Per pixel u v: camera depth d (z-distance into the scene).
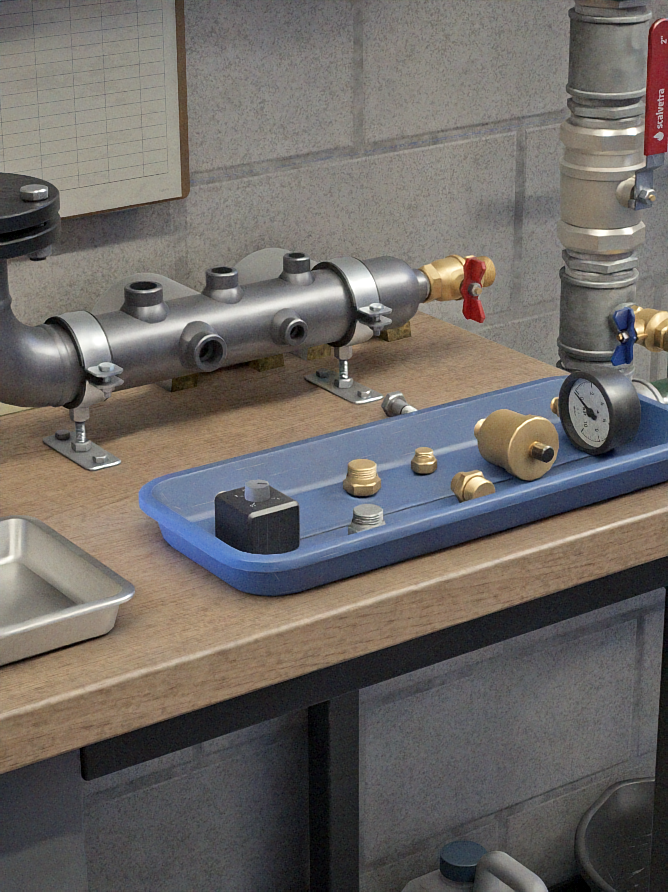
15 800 1.286
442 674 2.269
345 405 1.695
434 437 1.585
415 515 1.478
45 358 1.529
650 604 2.430
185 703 1.295
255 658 1.316
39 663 1.278
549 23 2.080
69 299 1.859
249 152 1.922
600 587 1.539
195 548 1.398
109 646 1.299
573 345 1.971
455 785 2.333
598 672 2.413
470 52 2.034
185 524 1.387
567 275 1.960
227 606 1.351
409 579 1.387
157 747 1.344
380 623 1.369
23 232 1.456
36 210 1.445
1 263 1.487
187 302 1.610
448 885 2.244
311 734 2.145
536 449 1.515
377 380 1.750
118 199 1.820
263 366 1.772
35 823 1.300
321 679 1.408
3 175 1.532
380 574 1.394
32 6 1.718
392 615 1.373
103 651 1.293
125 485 1.541
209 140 1.893
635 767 2.503
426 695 2.264
